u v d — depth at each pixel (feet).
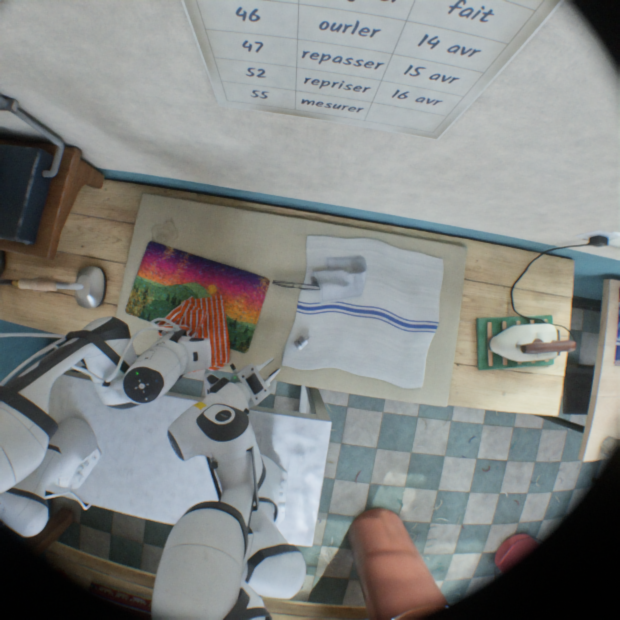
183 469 3.071
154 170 3.015
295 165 2.353
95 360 1.995
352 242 3.339
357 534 5.244
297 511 3.017
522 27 0.878
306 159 2.220
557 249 3.031
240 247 3.347
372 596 3.879
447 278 3.296
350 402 5.898
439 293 3.275
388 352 3.214
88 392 3.161
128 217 3.432
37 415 1.517
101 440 3.104
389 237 3.349
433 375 3.186
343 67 1.256
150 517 3.011
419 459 5.763
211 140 2.172
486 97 1.267
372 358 3.208
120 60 1.434
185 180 3.168
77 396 3.156
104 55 1.406
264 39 1.175
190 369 2.364
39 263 3.382
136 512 3.017
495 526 5.565
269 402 5.909
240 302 3.273
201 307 3.252
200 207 3.398
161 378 1.936
